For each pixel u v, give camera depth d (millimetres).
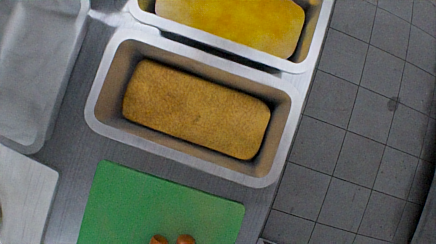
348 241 1307
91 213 411
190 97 397
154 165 434
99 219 411
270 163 345
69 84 441
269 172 338
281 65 348
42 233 408
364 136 1348
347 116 1354
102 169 417
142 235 410
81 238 408
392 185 1331
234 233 413
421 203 1326
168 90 397
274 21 394
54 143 434
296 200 1319
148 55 398
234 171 337
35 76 440
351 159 1338
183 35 349
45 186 413
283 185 1323
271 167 338
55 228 423
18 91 437
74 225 424
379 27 1393
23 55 442
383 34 1390
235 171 337
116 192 415
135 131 360
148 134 369
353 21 1392
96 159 433
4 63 441
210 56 347
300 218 1313
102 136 436
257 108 399
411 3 1411
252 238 428
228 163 364
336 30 1386
